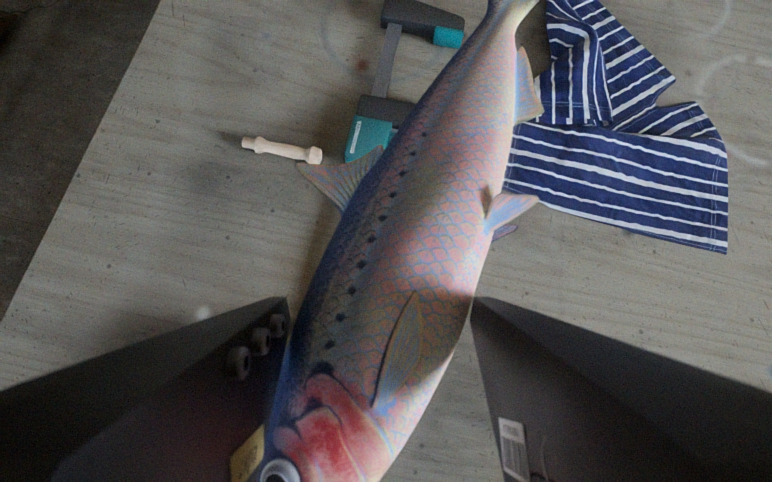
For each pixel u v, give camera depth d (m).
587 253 0.452
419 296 0.115
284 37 0.513
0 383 0.387
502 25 0.159
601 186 0.469
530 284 0.439
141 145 0.463
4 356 0.394
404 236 0.122
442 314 0.116
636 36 0.540
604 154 0.470
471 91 0.145
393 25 0.508
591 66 0.491
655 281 0.446
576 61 0.486
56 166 1.317
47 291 0.413
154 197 0.446
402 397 0.109
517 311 0.103
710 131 0.499
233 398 0.080
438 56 0.516
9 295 1.198
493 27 0.159
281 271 0.430
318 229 0.445
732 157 0.495
